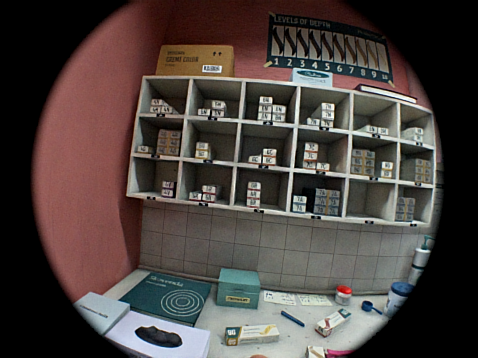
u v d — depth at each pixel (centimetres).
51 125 36.3
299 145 76.0
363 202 73.7
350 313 55.3
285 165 68.3
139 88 70.2
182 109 79.7
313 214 59.9
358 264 73.0
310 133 63.8
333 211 59.3
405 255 71.4
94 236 54.5
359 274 72.9
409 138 60.0
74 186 45.9
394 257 71.8
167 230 78.9
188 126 63.9
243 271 70.0
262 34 78.4
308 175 68.9
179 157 62.0
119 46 54.2
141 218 80.8
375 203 66.8
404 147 62.3
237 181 71.5
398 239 71.9
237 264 76.6
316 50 76.4
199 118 61.8
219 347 43.1
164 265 78.8
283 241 75.5
